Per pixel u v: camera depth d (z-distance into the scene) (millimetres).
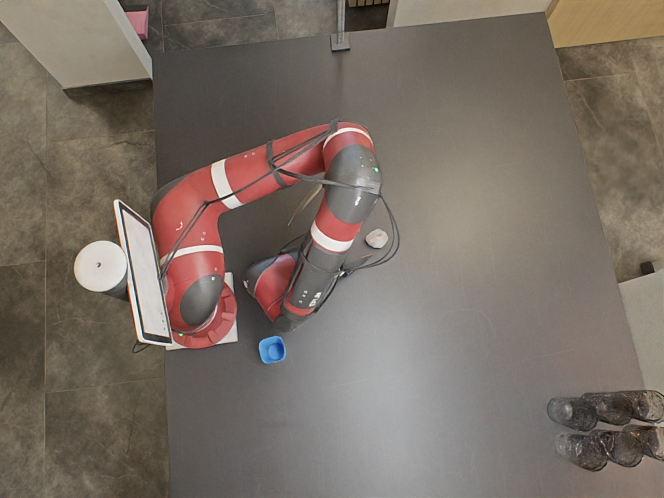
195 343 1336
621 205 2346
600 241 1432
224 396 1328
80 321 2213
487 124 1522
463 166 1488
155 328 876
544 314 1381
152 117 2456
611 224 2323
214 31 2576
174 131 1516
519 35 1598
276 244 1430
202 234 1037
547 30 1603
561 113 1531
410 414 1317
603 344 1361
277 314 1121
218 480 1277
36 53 2162
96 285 768
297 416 1315
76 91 2446
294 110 1533
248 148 1502
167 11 2605
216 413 1317
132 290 817
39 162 2398
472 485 1275
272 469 1284
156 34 2571
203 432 1306
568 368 1346
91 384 2147
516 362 1349
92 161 2399
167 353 1355
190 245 1017
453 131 1516
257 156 1025
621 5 2277
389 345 1360
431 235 1436
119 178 2378
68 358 2174
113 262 776
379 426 1309
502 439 1302
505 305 1387
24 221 2326
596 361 1350
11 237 2307
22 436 2096
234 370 1344
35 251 2291
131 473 2061
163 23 2587
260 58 1577
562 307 1386
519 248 1427
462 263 1416
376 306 1386
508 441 1301
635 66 2526
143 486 2049
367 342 1362
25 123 2448
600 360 1351
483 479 1278
